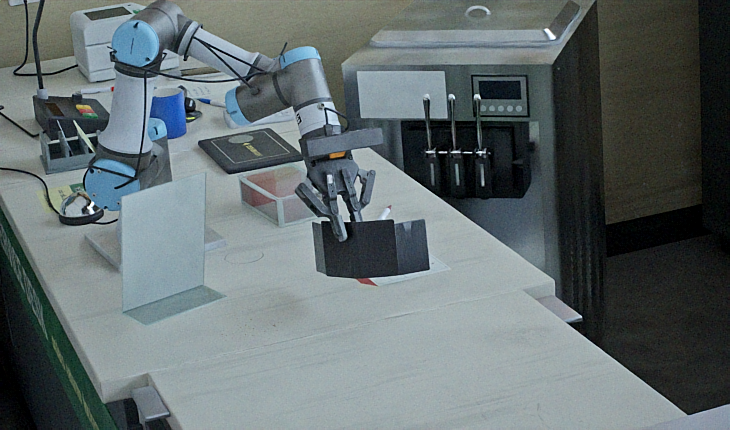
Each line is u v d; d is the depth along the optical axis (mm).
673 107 4989
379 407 2172
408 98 3778
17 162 3388
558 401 2143
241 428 2147
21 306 3528
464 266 2626
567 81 3844
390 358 2317
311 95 2509
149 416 2212
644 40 4884
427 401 2177
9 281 3686
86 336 2482
